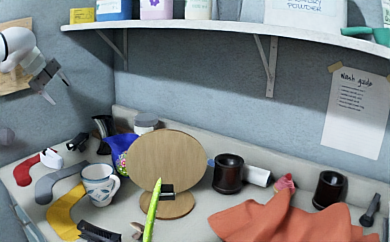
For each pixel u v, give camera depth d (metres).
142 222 0.642
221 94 0.900
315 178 0.750
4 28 0.687
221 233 0.610
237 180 0.749
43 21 0.831
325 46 0.657
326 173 0.704
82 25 0.808
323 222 0.575
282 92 0.774
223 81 0.881
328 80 0.681
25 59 0.666
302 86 0.732
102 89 1.158
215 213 0.676
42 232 0.562
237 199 0.745
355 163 0.691
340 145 0.707
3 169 0.799
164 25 0.618
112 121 0.928
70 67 0.993
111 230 0.606
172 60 0.977
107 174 0.713
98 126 0.919
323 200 0.663
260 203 0.727
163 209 0.680
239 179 0.754
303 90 0.733
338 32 0.458
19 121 0.856
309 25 0.487
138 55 1.070
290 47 0.718
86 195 0.727
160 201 0.711
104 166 0.709
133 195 0.745
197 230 0.625
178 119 1.043
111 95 1.210
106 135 0.932
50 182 0.762
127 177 0.818
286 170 0.802
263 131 0.848
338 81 0.662
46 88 0.926
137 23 0.666
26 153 0.907
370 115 0.629
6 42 0.492
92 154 0.959
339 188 0.635
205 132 0.957
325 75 0.682
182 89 0.990
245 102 0.856
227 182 0.743
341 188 0.637
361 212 0.656
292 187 0.726
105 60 1.130
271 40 0.740
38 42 0.843
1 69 0.588
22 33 0.549
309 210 0.689
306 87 0.725
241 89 0.851
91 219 0.635
